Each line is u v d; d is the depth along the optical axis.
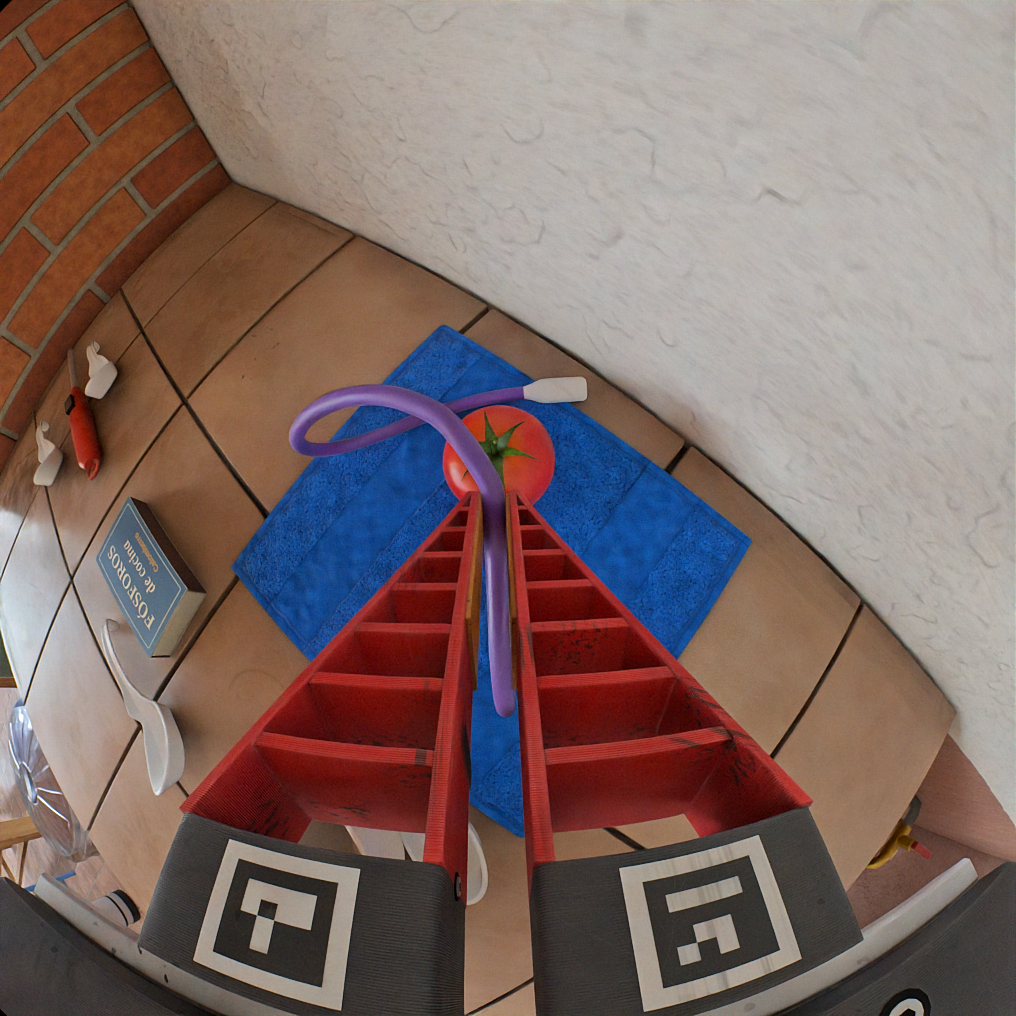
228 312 0.305
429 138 0.170
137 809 0.196
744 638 0.221
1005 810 0.170
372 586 0.235
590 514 0.240
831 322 0.119
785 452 0.195
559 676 0.066
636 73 0.085
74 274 0.275
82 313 0.319
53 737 0.208
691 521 0.236
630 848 0.192
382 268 0.303
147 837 0.190
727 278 0.141
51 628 0.241
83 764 0.203
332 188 0.274
